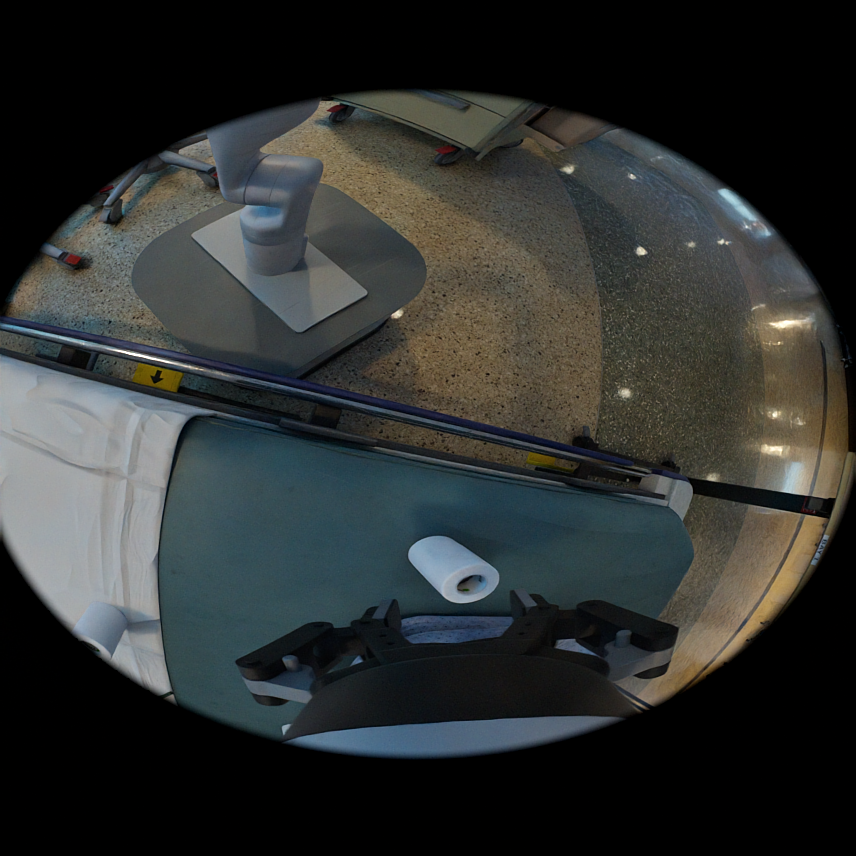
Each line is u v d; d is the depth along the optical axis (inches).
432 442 40.12
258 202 12.46
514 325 42.27
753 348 62.39
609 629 3.97
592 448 42.81
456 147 33.77
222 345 22.92
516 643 3.49
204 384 33.12
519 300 42.36
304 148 32.69
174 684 9.49
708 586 63.84
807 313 86.76
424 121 28.56
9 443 7.71
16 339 24.49
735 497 29.54
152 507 9.76
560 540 14.27
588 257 45.63
